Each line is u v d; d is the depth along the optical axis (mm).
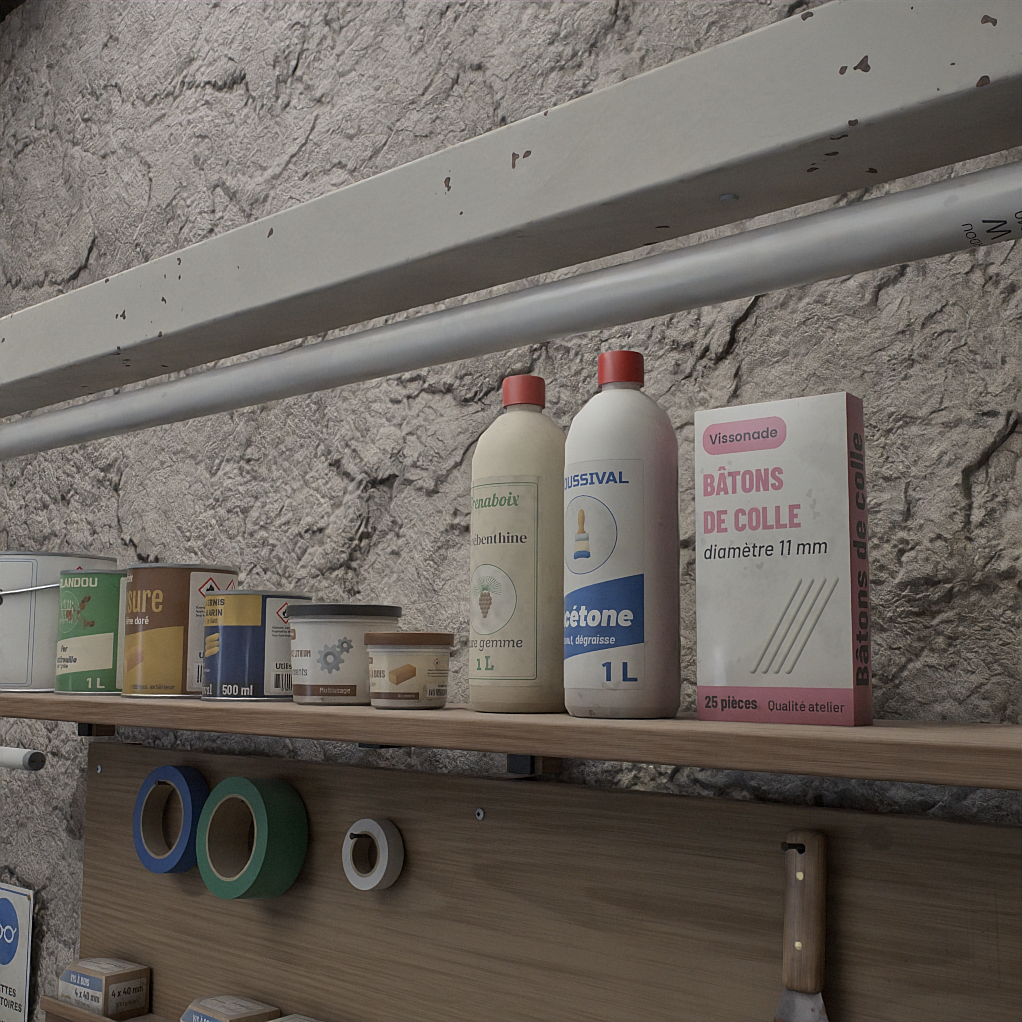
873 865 843
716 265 511
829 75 464
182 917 1370
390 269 624
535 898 1037
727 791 974
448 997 1093
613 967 978
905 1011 819
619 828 986
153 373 853
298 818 1225
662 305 535
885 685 899
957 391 880
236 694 1135
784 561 800
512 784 1065
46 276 1818
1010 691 840
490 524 941
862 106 454
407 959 1131
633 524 853
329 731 945
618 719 840
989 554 859
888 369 913
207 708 1053
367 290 659
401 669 979
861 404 805
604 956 985
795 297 973
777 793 938
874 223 464
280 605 1152
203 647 1232
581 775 1080
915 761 636
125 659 1245
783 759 686
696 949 930
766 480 814
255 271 699
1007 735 678
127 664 1240
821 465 791
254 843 1202
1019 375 855
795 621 792
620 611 846
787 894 859
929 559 884
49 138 1854
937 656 882
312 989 1215
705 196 523
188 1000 1349
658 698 846
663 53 1083
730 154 491
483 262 611
